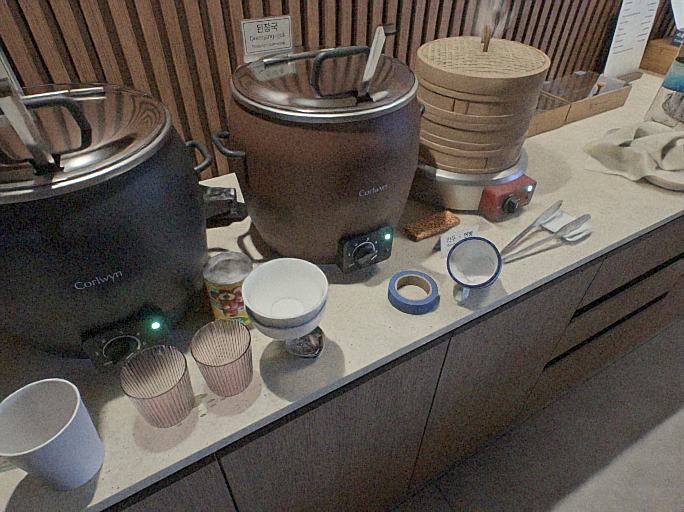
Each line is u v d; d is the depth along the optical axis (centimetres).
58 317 54.8
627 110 138.5
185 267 63.2
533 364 119.4
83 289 52.7
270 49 74.6
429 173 92.7
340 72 67.7
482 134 85.5
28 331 57.1
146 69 87.3
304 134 62.1
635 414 156.7
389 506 132.9
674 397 162.1
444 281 80.1
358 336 70.3
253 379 64.2
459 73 79.6
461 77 79.6
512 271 82.3
